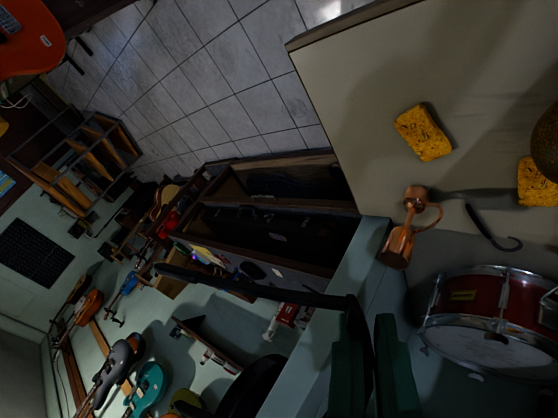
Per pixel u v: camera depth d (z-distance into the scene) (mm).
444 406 633
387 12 209
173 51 1330
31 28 641
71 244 3386
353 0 762
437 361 711
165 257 2445
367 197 452
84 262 3558
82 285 3089
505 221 328
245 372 522
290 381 382
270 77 1211
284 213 1342
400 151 337
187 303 2074
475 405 598
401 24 212
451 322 412
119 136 2559
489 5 168
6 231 2755
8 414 1814
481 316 374
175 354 1791
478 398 604
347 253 479
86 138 3277
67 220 3297
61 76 2184
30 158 2840
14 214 2815
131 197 3574
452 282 471
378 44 238
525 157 246
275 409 365
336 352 135
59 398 2189
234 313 1761
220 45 1168
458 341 470
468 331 414
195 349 1729
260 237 1506
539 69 182
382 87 275
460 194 338
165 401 1572
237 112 1541
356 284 431
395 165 362
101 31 1429
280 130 1504
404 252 322
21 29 625
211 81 1410
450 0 178
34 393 2270
